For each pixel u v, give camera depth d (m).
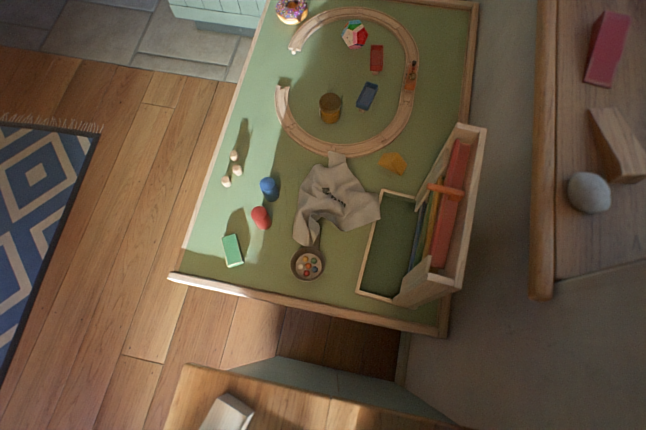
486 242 0.723
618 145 0.492
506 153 0.708
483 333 0.651
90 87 1.804
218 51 1.856
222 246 0.940
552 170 0.508
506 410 0.519
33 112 1.764
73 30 1.926
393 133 1.021
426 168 0.996
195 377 0.543
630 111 0.534
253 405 0.529
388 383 1.225
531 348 0.484
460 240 0.555
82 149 1.684
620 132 0.505
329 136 1.037
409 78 1.010
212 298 1.452
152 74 1.820
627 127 0.510
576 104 0.540
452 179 0.635
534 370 0.467
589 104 0.540
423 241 0.739
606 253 0.467
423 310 0.875
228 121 1.063
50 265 1.513
